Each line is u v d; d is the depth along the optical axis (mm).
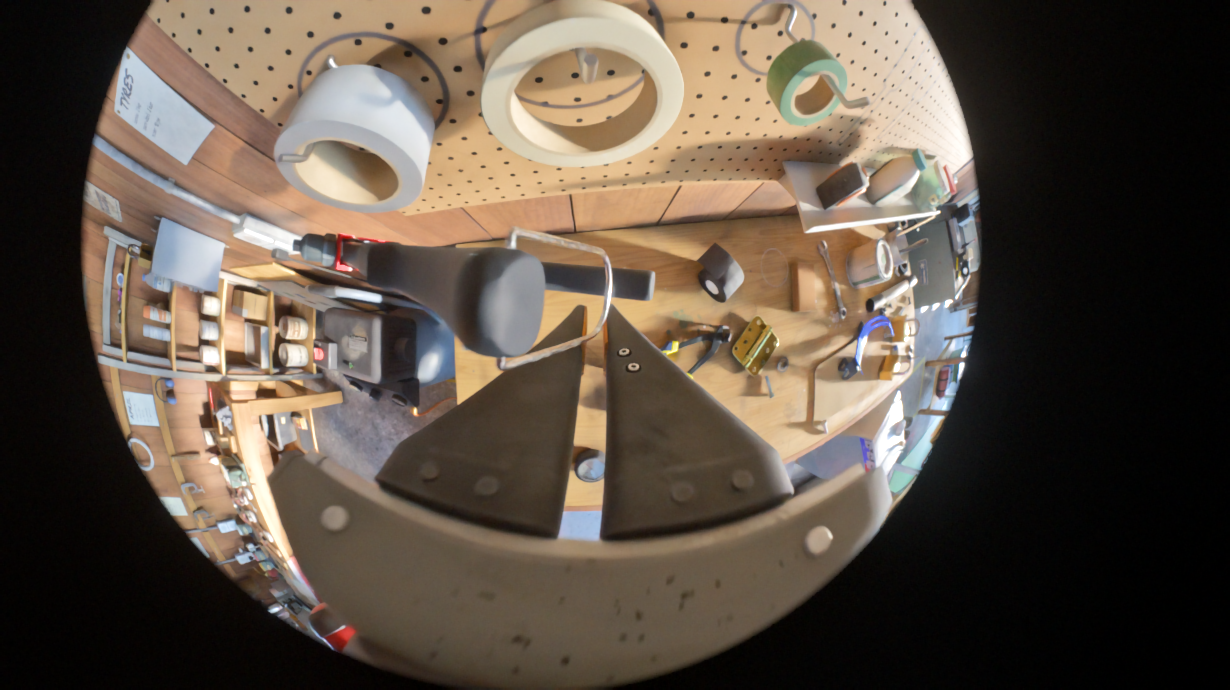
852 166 159
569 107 203
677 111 127
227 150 194
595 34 89
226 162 214
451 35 133
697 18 111
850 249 407
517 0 113
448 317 61
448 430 54
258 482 550
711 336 453
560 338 94
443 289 70
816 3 58
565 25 86
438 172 288
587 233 572
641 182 323
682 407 53
